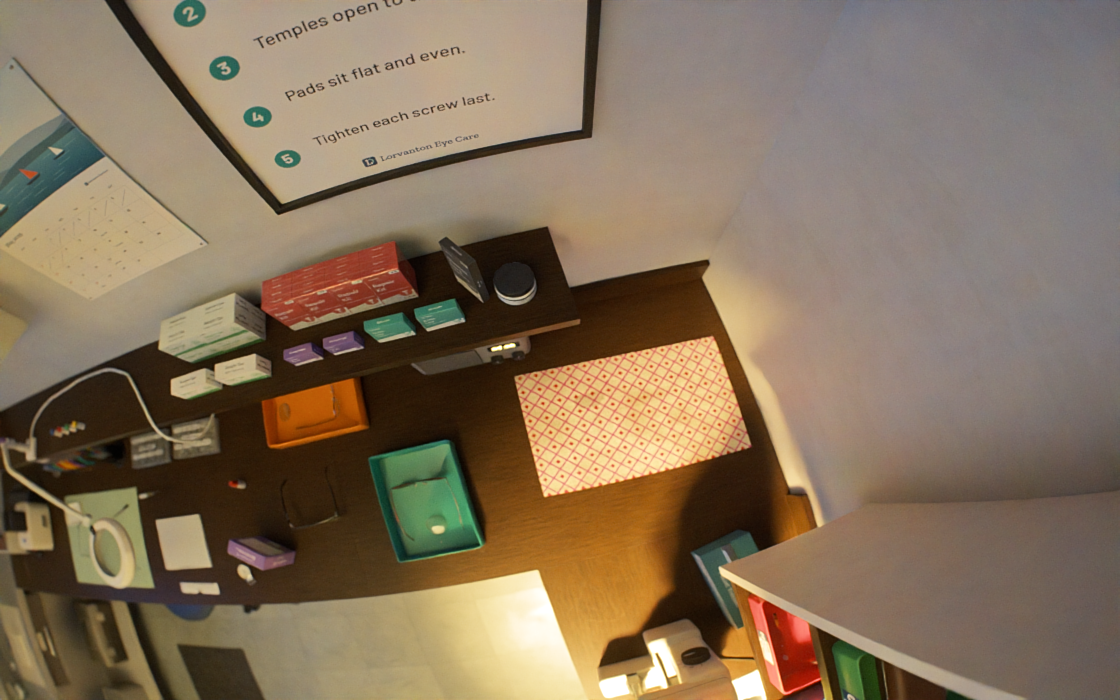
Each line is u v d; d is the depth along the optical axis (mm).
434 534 896
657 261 1012
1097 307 224
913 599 272
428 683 1453
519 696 1451
